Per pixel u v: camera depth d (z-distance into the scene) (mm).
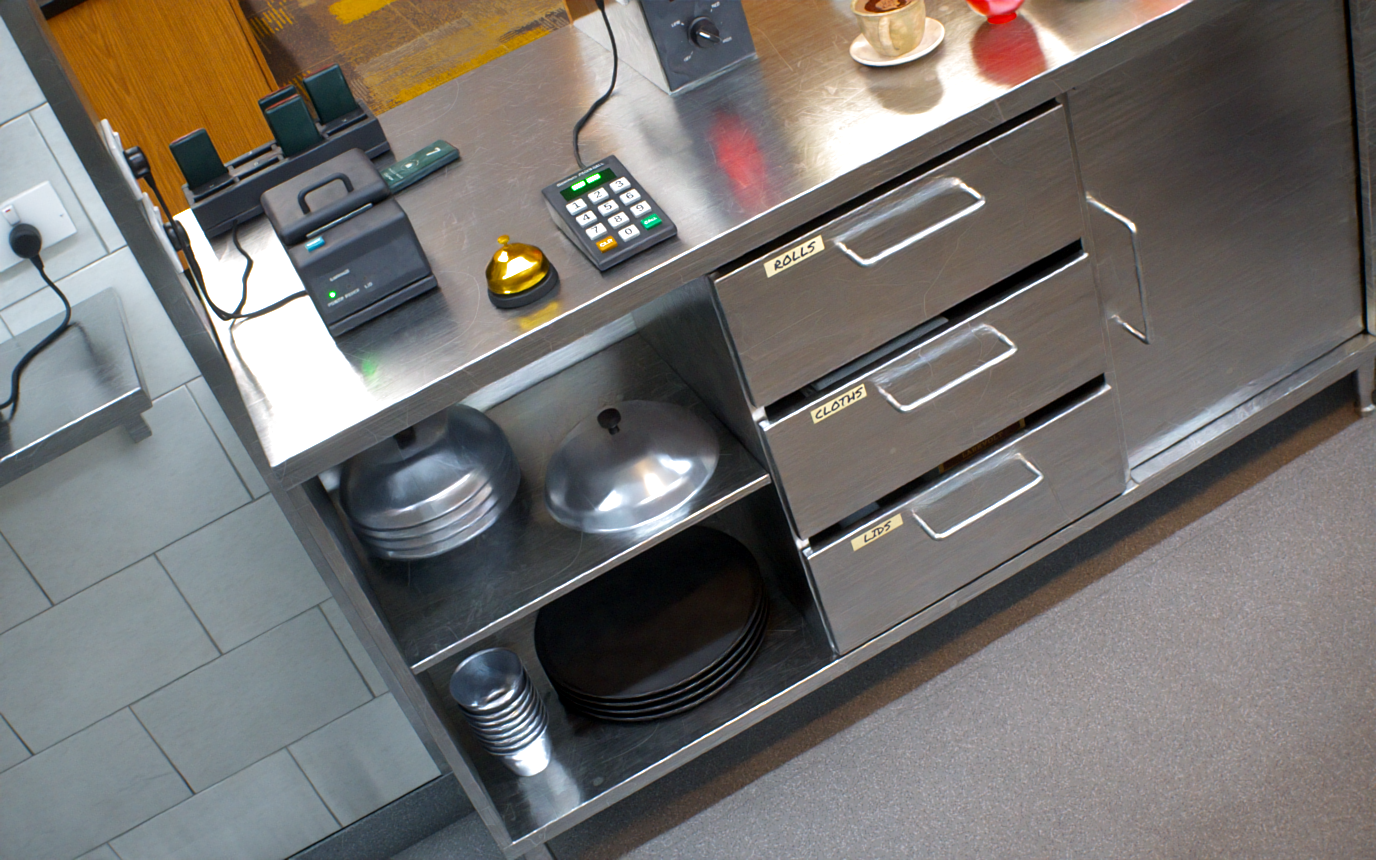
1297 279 2395
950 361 2131
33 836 2222
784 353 2010
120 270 1891
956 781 2317
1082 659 2422
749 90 2148
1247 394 2471
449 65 4964
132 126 3919
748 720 2305
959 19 2137
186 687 2212
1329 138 2282
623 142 2135
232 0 3877
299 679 2287
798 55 2189
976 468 2247
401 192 2217
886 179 1938
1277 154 2252
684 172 2021
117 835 2283
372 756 2410
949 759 2352
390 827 2485
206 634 2186
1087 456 2332
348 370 1887
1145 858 2120
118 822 2272
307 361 1932
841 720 2472
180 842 2337
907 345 2105
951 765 2342
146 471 2031
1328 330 2483
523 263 1869
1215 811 2142
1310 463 2592
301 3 5888
